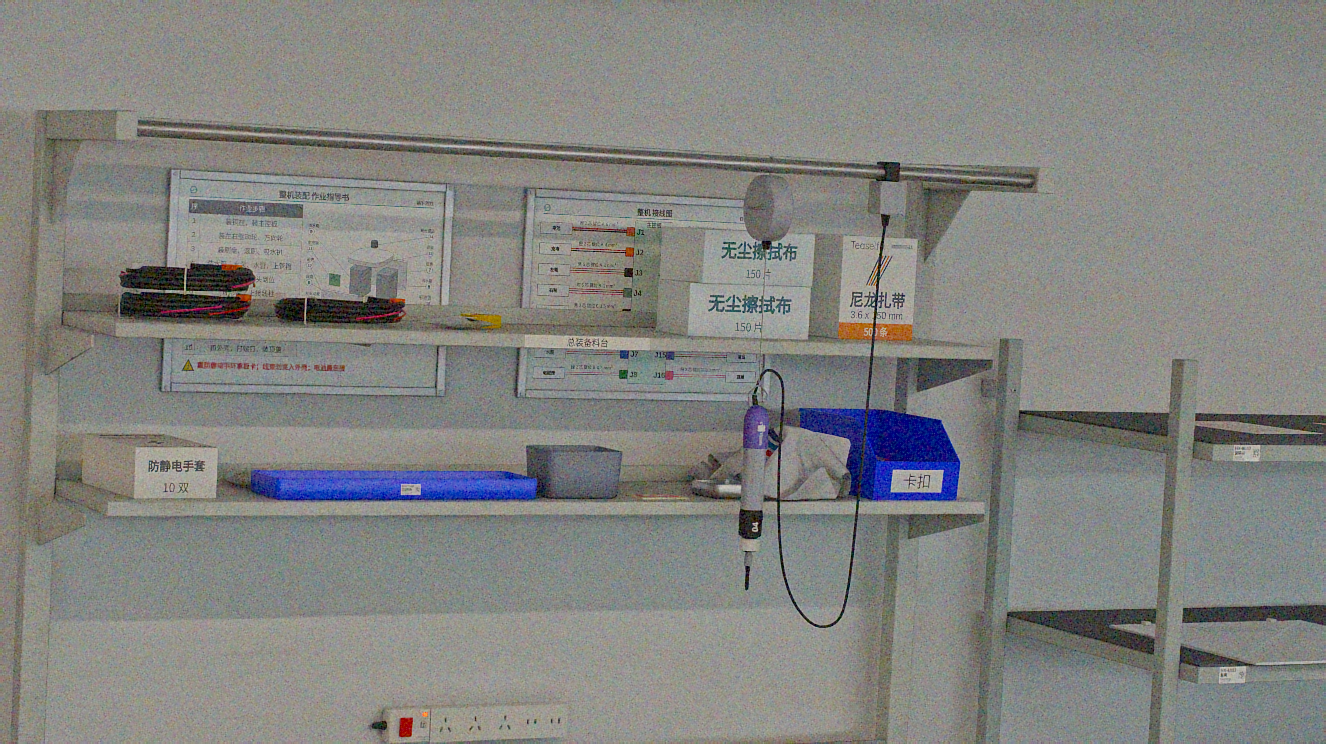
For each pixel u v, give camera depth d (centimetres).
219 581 439.6
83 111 396.8
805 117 479.2
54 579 428.1
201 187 433.3
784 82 476.9
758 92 474.9
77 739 431.5
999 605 494.7
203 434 436.7
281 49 437.7
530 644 463.8
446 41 449.6
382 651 452.4
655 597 473.3
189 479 404.8
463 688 459.1
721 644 479.5
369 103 444.6
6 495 423.9
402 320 442.9
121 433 431.0
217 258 435.2
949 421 496.3
